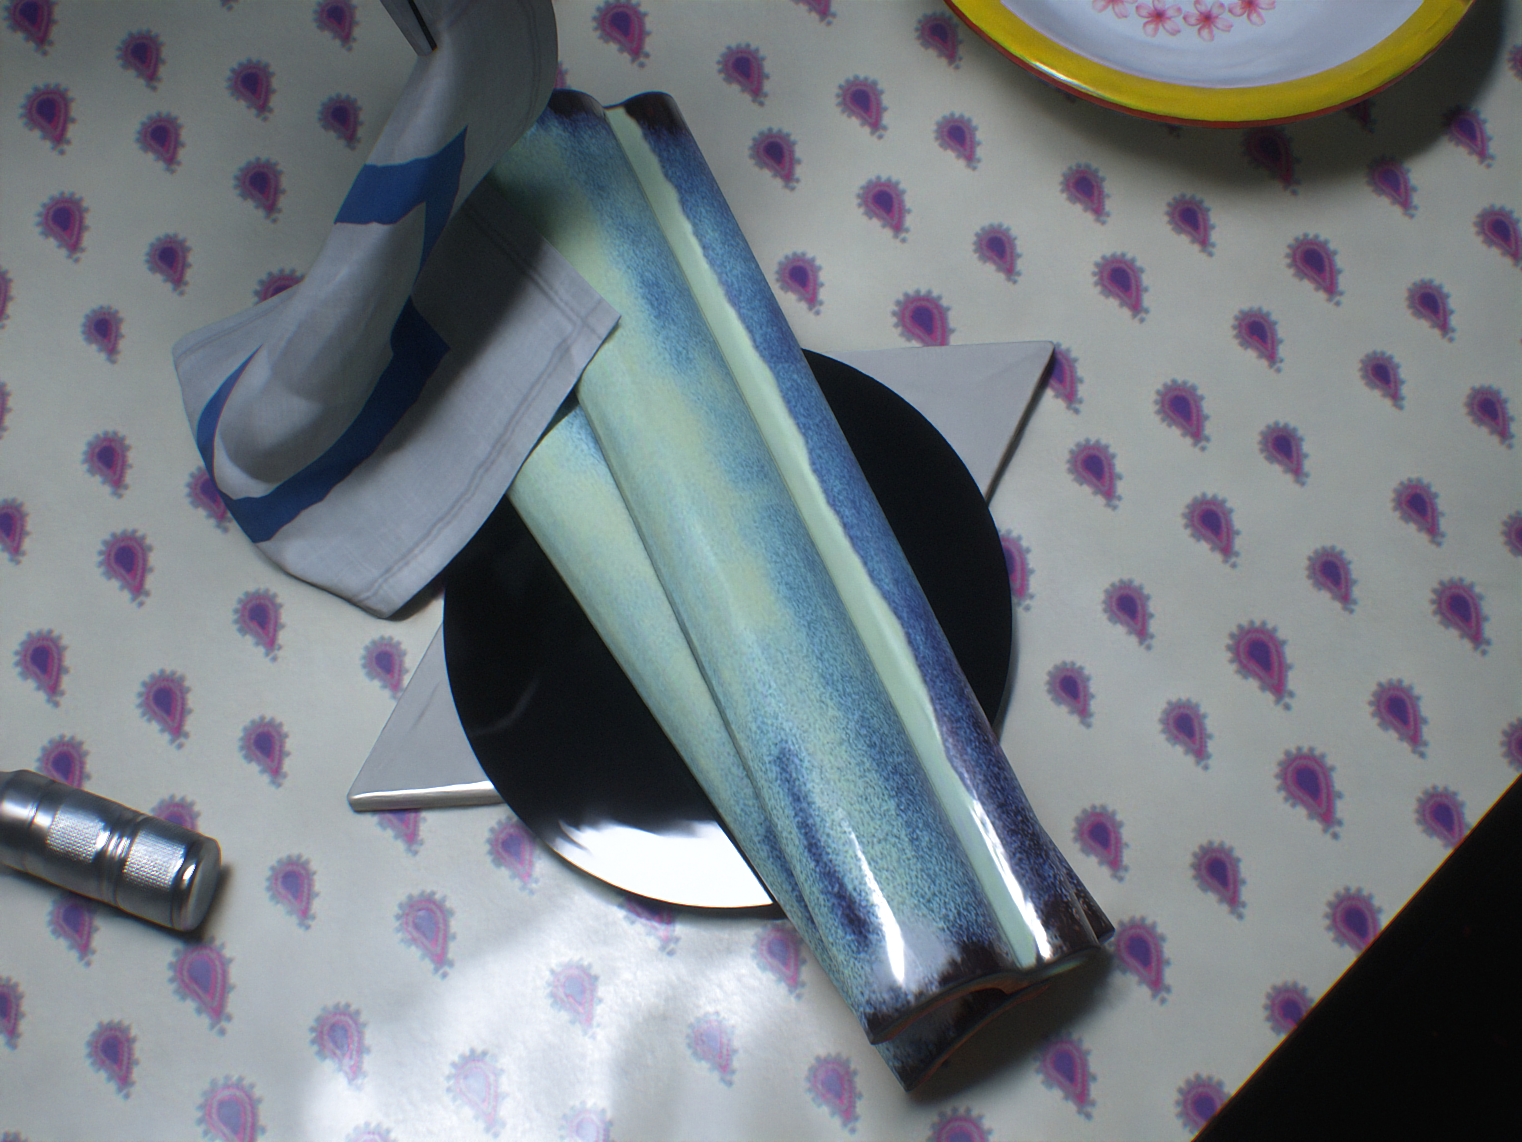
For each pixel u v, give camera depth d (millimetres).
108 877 712
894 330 812
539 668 753
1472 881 1623
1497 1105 1563
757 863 721
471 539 770
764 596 717
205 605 771
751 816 719
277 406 735
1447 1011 1587
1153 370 807
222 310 813
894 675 728
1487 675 766
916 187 834
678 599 725
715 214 801
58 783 724
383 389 776
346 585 765
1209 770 753
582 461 757
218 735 754
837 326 813
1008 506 787
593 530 750
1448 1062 1574
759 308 785
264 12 862
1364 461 795
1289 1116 1560
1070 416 800
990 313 815
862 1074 715
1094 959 729
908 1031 693
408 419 779
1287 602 775
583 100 804
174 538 780
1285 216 831
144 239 824
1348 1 848
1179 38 853
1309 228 830
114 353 807
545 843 742
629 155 809
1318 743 756
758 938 731
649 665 738
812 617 717
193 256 822
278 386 732
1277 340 812
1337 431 799
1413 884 738
